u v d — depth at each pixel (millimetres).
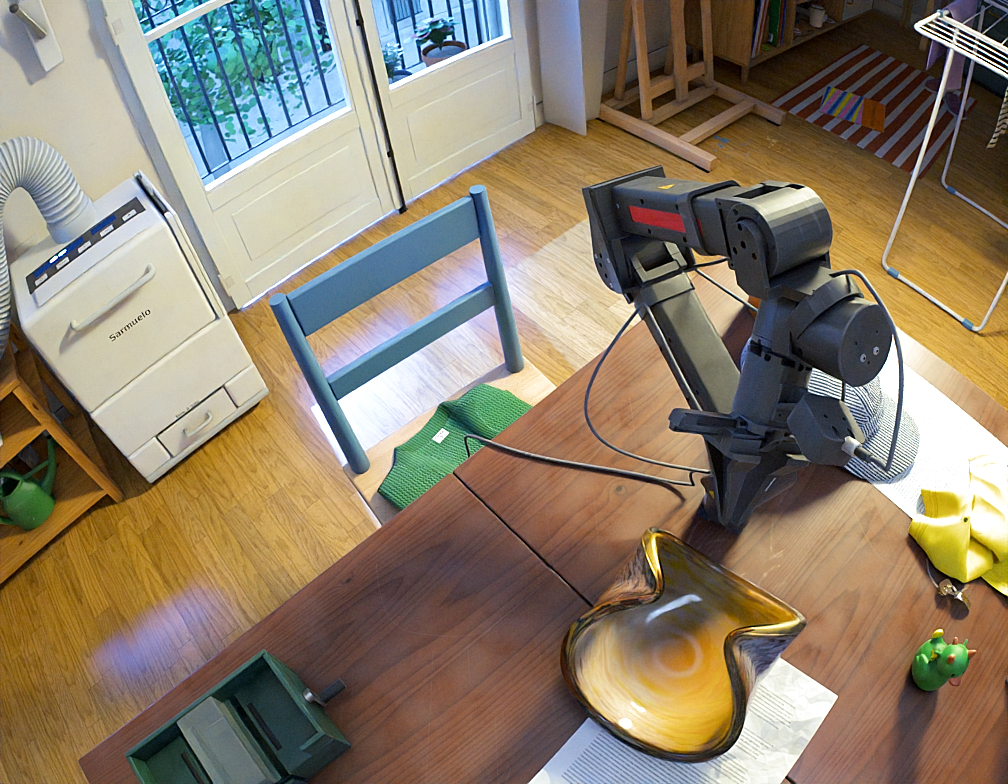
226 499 1707
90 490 1666
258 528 1647
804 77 2795
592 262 2093
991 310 1690
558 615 708
